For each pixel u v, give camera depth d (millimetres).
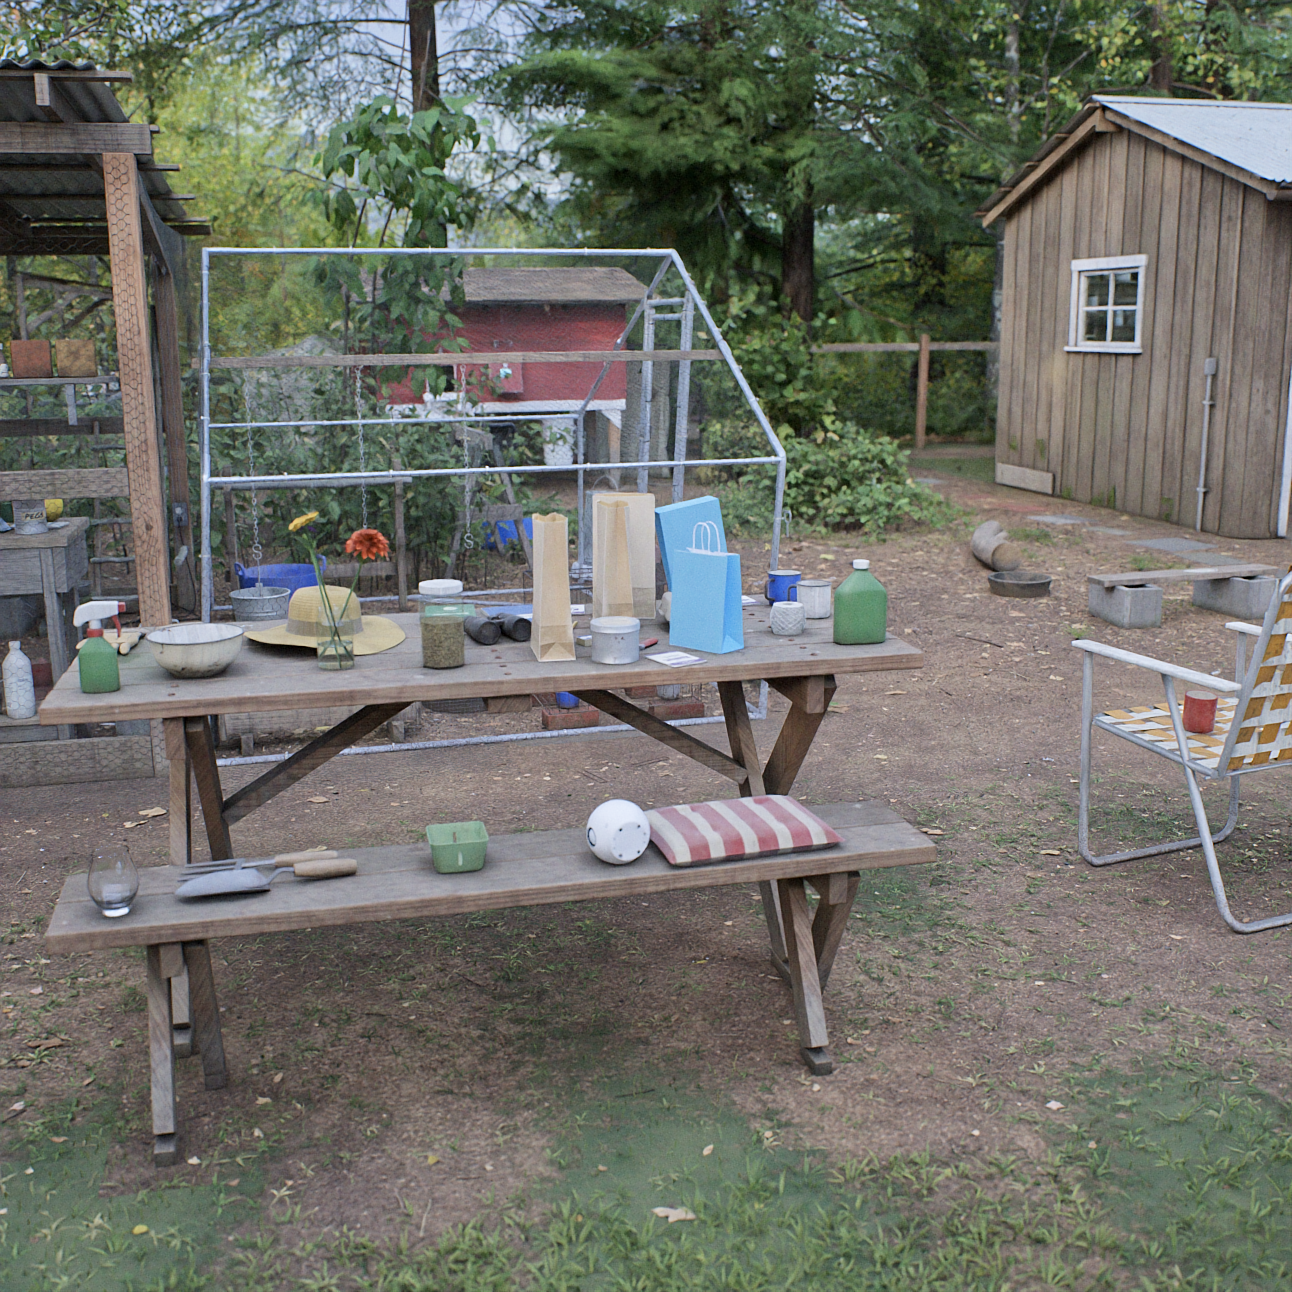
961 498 11893
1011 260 12374
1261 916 3507
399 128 8233
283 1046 2915
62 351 4456
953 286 20381
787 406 13357
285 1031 2978
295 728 4973
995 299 18478
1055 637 6638
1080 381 11358
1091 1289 2154
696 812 2832
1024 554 8992
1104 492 11111
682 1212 2350
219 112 39862
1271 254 9133
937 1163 2489
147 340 4395
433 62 14984
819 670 3018
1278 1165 2461
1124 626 6798
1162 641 6528
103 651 2758
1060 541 9534
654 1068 2820
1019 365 12351
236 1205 2378
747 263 17893
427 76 15401
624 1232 2291
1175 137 9569
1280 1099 2676
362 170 7976
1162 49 18650
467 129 9006
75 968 3275
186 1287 2171
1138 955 3300
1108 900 3617
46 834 4149
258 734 5161
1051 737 5043
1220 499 9690
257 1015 3048
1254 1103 2655
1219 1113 2628
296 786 4573
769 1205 2371
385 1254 2253
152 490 4479
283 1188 2430
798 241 16832
